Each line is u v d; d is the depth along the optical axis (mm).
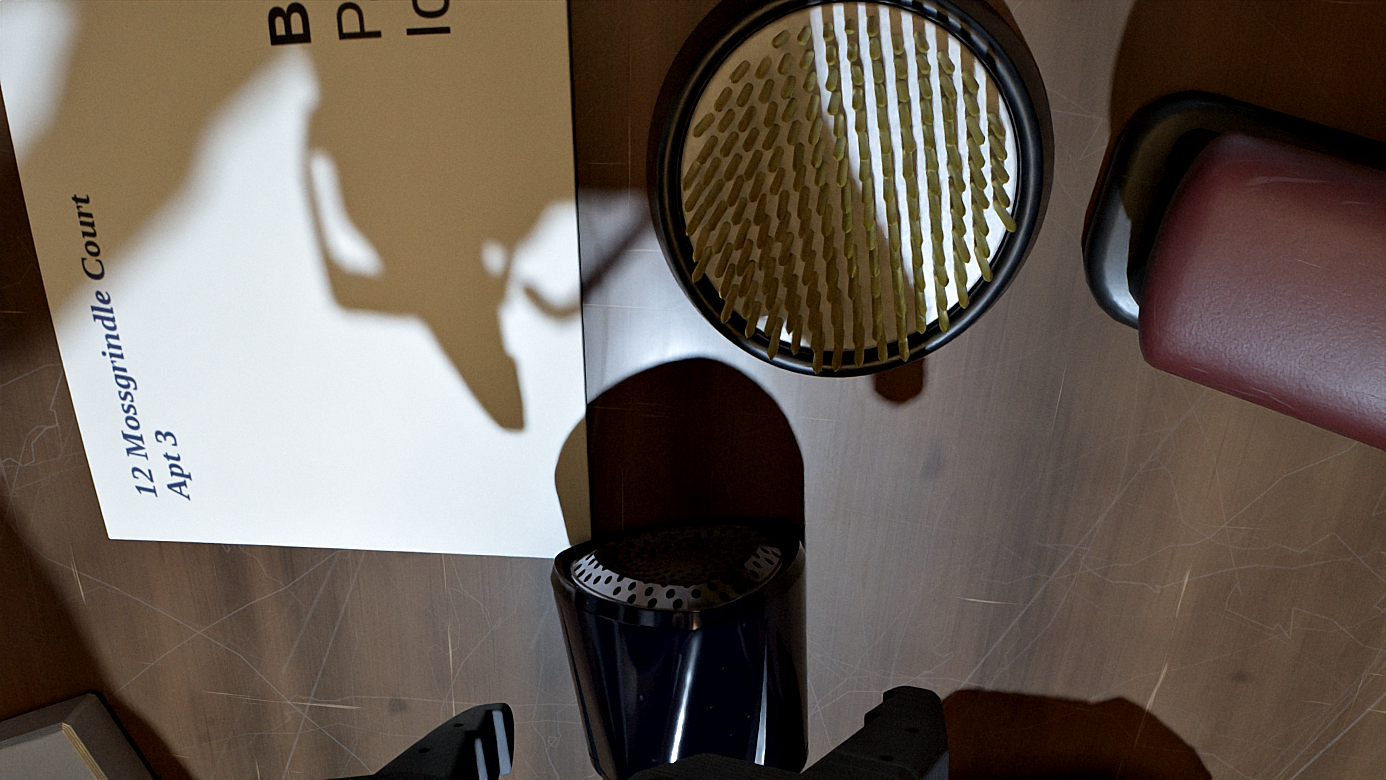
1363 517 220
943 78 179
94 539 266
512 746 204
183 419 245
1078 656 245
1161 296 168
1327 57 180
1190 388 213
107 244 226
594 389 230
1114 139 193
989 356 216
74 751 280
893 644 250
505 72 200
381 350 230
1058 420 220
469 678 271
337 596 265
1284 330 163
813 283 195
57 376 245
